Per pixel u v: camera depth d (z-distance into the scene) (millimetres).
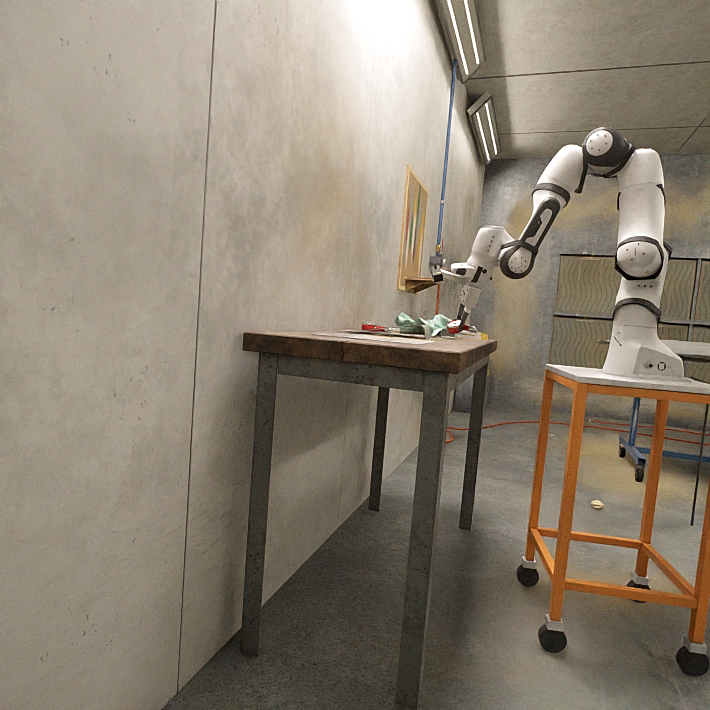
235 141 1131
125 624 955
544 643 1386
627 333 1435
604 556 2015
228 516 1263
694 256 5004
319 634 1387
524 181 5480
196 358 1080
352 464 2172
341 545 1930
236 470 1277
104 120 796
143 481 962
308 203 1512
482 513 2371
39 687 788
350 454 2132
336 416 1925
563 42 3219
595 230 5279
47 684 801
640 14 2879
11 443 704
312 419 1707
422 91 2660
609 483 3010
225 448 1219
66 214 749
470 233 5018
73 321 779
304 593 1583
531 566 1716
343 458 2052
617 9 2851
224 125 1087
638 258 1353
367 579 1697
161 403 987
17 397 706
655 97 3856
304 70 1404
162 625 1060
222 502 1231
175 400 1026
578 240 5336
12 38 650
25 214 690
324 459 1851
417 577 1129
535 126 4589
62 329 762
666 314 5119
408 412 3132
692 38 3068
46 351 741
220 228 1111
